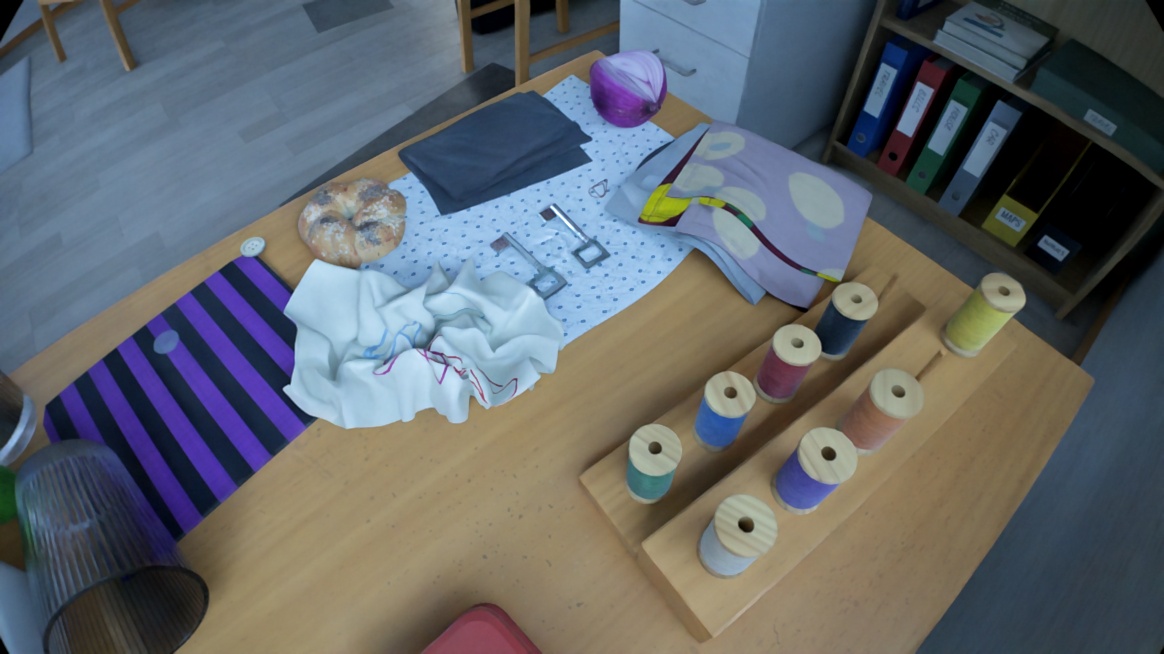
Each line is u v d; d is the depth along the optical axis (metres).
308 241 0.436
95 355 0.398
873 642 0.282
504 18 2.045
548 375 0.379
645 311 0.406
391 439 0.356
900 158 1.389
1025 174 1.385
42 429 0.363
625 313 0.406
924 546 0.309
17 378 0.388
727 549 0.227
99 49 2.243
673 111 0.537
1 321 1.368
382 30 2.104
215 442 0.352
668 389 0.370
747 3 1.106
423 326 0.381
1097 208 1.273
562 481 0.338
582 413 0.362
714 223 0.404
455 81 1.875
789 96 1.415
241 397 0.371
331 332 0.389
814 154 1.618
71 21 2.510
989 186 1.416
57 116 1.947
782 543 0.274
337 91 1.875
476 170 0.484
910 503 0.323
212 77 1.989
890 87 1.299
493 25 2.035
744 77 1.227
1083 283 1.215
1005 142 1.168
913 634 0.283
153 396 0.373
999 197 1.392
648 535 0.303
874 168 1.474
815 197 0.451
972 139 1.372
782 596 0.298
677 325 0.399
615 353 0.387
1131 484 0.533
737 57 1.209
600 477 0.322
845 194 0.455
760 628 0.290
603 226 0.454
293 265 0.441
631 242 0.443
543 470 0.342
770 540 0.227
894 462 0.295
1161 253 1.094
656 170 0.465
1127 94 0.986
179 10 2.376
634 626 0.293
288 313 0.367
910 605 0.291
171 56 2.118
